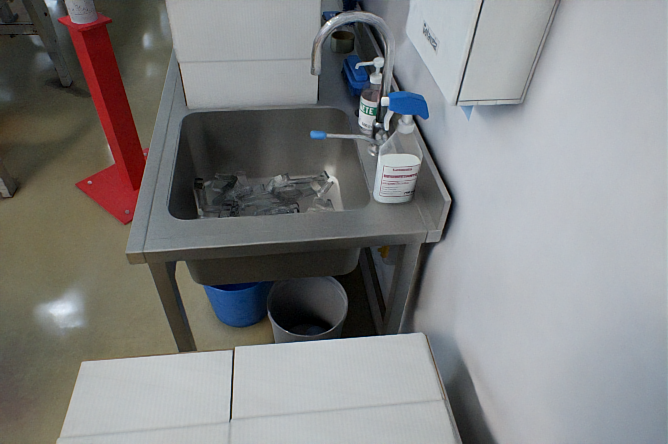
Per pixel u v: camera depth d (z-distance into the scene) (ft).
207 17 3.917
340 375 2.893
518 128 2.449
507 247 2.646
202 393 2.770
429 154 3.605
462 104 2.342
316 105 4.626
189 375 2.847
